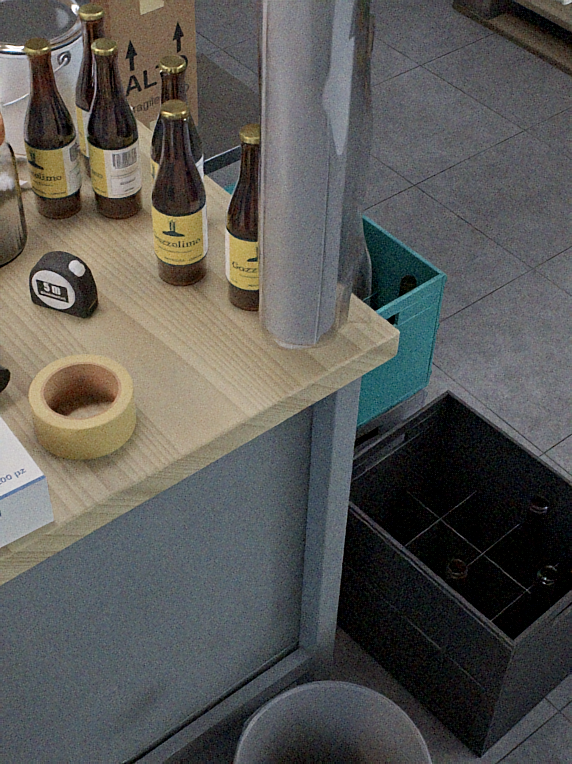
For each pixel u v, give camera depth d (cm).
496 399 246.0
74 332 134.0
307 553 166.3
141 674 158.0
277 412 128.6
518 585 194.2
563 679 200.0
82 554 132.8
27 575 128.4
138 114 202.7
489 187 296.8
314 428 147.8
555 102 324.5
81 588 136.6
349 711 175.2
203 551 149.6
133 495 120.2
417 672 192.6
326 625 176.9
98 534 132.5
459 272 273.8
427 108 320.8
